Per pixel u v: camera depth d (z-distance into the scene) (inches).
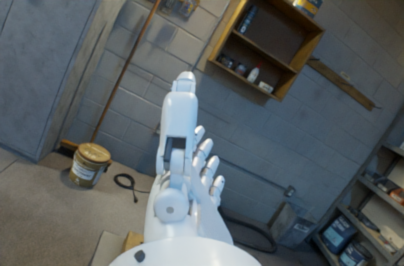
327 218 95.85
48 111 53.41
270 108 79.90
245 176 87.36
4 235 37.26
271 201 92.44
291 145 85.45
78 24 48.39
